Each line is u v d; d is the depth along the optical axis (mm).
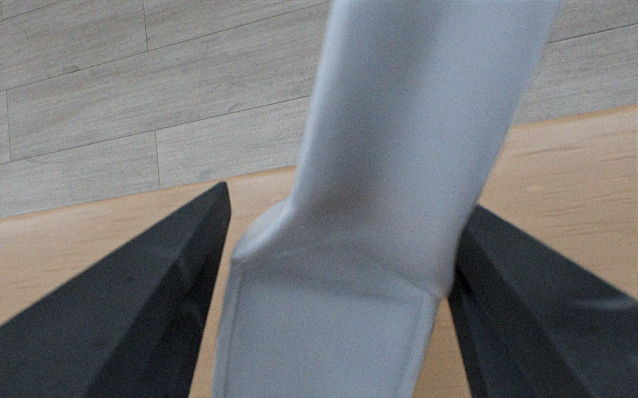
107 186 1263
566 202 153
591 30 953
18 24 1382
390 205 69
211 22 1201
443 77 54
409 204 67
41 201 1322
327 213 70
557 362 62
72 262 207
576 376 58
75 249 207
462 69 52
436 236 68
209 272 107
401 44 52
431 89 55
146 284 79
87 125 1292
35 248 213
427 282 83
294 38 1134
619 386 57
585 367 59
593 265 150
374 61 51
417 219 68
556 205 154
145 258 86
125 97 1262
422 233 69
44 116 1336
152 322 78
